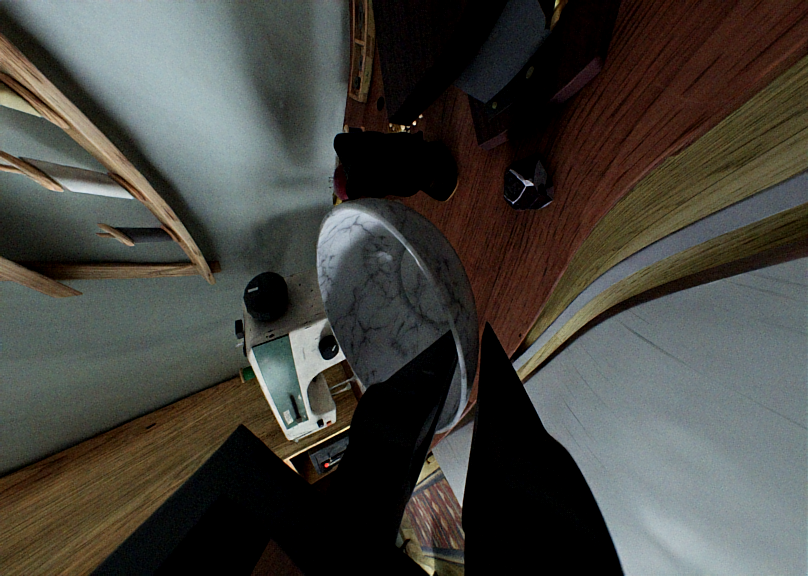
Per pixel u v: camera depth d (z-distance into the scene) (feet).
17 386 1.432
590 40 0.370
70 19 0.937
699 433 0.643
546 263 0.558
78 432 1.711
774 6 0.339
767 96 1.544
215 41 1.015
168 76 1.012
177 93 1.034
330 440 2.387
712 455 0.644
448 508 5.624
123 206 1.145
